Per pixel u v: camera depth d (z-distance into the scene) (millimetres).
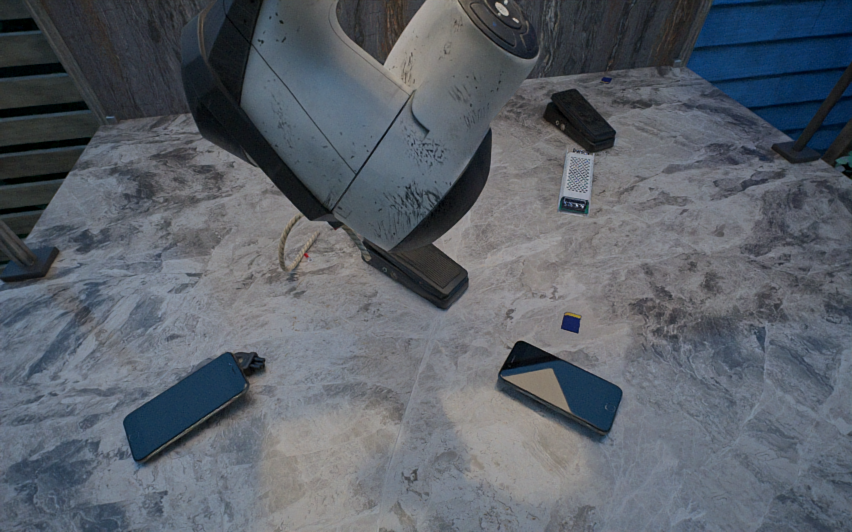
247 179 838
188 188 821
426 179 241
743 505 439
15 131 1134
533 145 906
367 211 250
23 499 452
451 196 250
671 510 436
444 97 243
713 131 933
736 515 433
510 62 251
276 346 577
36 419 512
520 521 432
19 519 440
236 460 476
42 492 457
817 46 1411
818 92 1540
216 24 207
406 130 238
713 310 606
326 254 694
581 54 1102
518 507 440
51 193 1276
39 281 663
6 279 658
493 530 427
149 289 649
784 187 795
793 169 834
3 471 472
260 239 720
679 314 603
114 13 858
